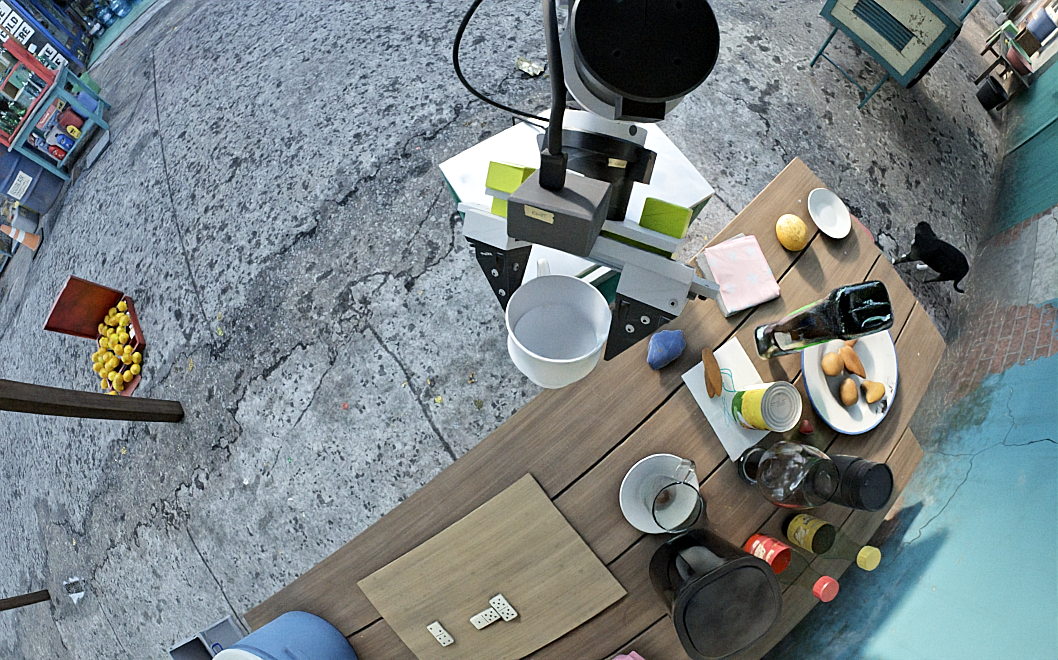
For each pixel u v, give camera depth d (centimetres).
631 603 51.3
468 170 72.0
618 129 20.7
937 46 94.1
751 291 62.5
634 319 24.3
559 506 56.2
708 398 59.2
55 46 190.7
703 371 60.3
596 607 50.7
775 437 56.9
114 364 132.8
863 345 59.2
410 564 53.5
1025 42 127.7
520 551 53.7
